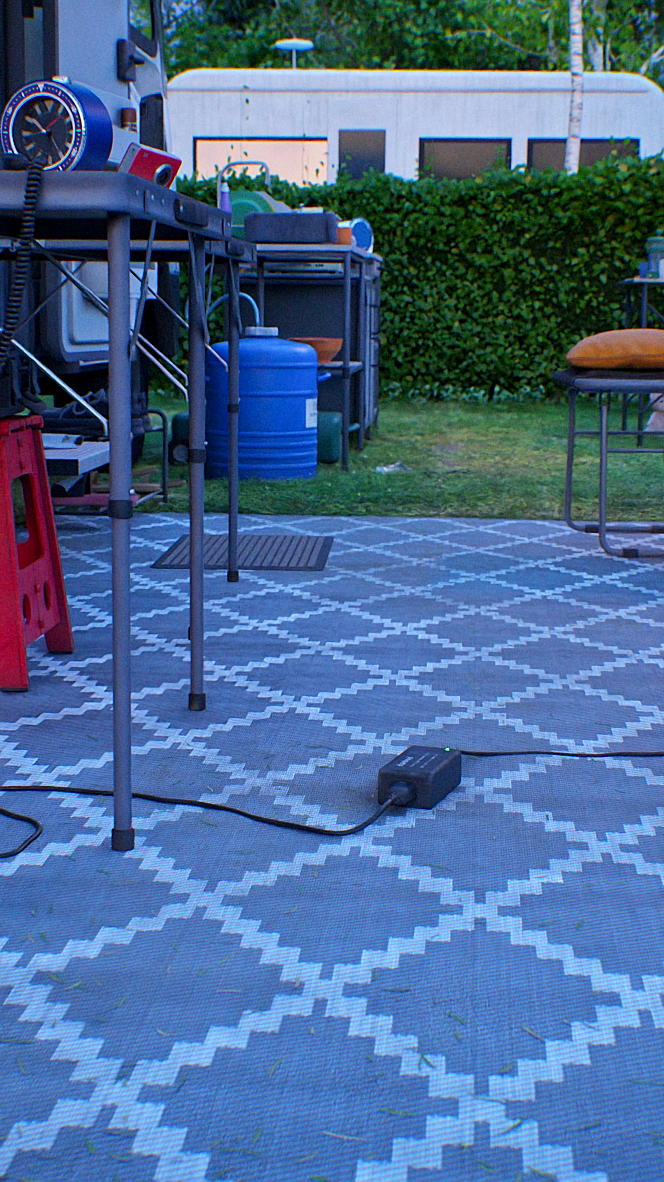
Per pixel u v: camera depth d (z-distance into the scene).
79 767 2.241
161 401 10.279
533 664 2.927
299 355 5.839
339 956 1.590
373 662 2.925
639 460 6.811
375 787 2.159
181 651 2.999
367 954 1.595
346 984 1.527
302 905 1.732
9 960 1.573
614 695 2.698
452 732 2.445
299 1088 1.320
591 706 2.613
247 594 3.612
